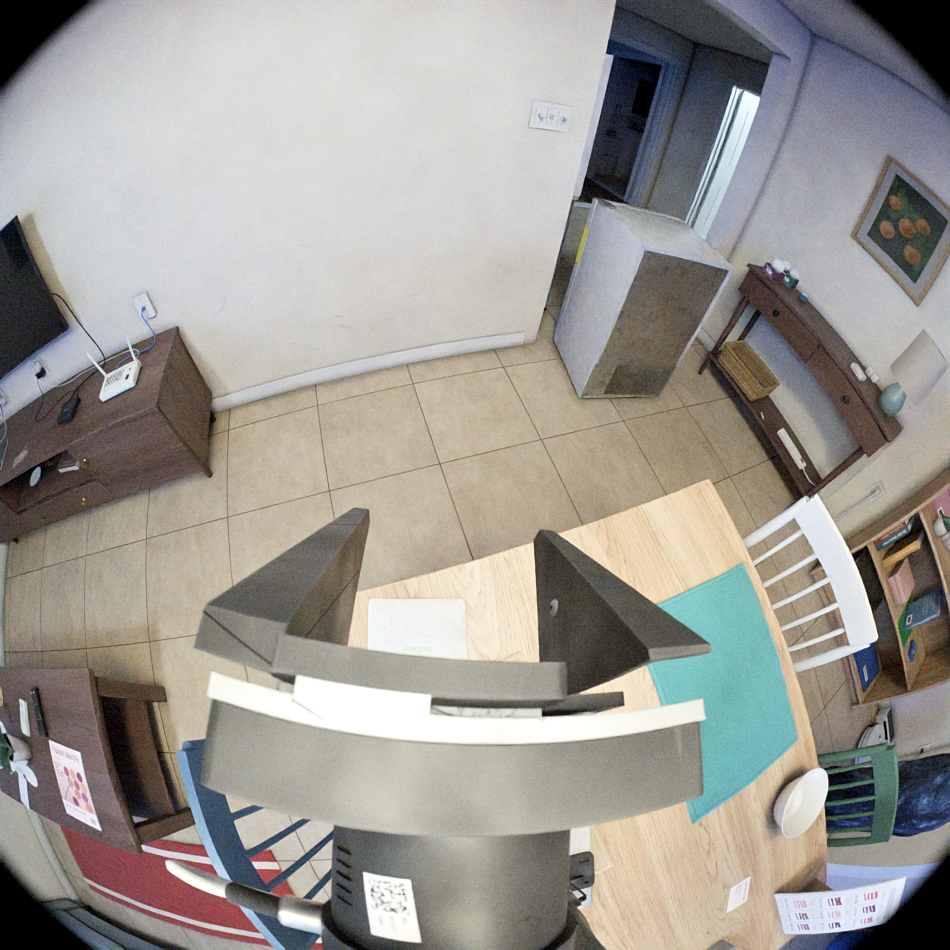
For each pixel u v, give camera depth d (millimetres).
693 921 240
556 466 1611
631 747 57
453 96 807
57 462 1051
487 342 1887
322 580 88
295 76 583
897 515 945
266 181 867
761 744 445
